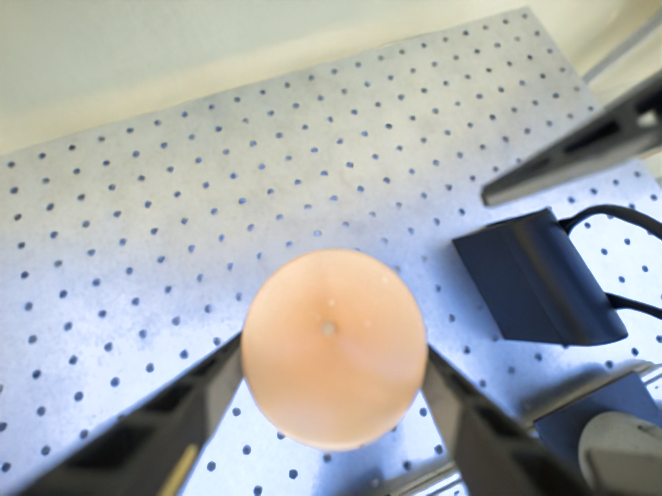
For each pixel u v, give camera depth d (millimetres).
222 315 365
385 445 334
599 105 474
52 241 381
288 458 327
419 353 77
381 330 77
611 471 56
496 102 468
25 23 366
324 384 71
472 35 504
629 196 432
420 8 583
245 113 444
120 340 353
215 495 315
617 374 364
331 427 69
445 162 435
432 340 367
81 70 445
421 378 76
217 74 545
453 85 474
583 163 58
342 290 83
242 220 399
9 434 323
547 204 423
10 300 360
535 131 456
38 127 507
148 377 343
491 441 52
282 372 75
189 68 512
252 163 422
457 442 64
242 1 441
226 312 366
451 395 67
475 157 439
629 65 1372
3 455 317
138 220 393
